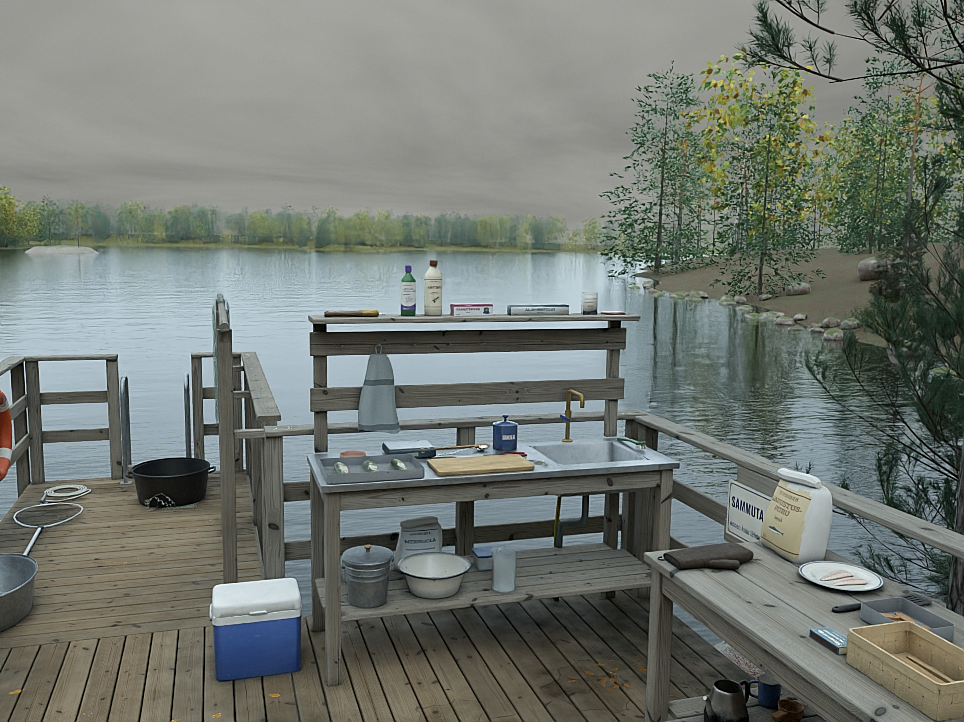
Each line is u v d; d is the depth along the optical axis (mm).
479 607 4440
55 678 3655
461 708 3466
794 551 2907
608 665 3843
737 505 3635
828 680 2123
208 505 6089
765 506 3448
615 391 4420
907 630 2268
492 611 4394
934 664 2186
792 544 2909
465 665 3821
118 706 3439
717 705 2879
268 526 4099
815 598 2624
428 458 3954
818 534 2885
